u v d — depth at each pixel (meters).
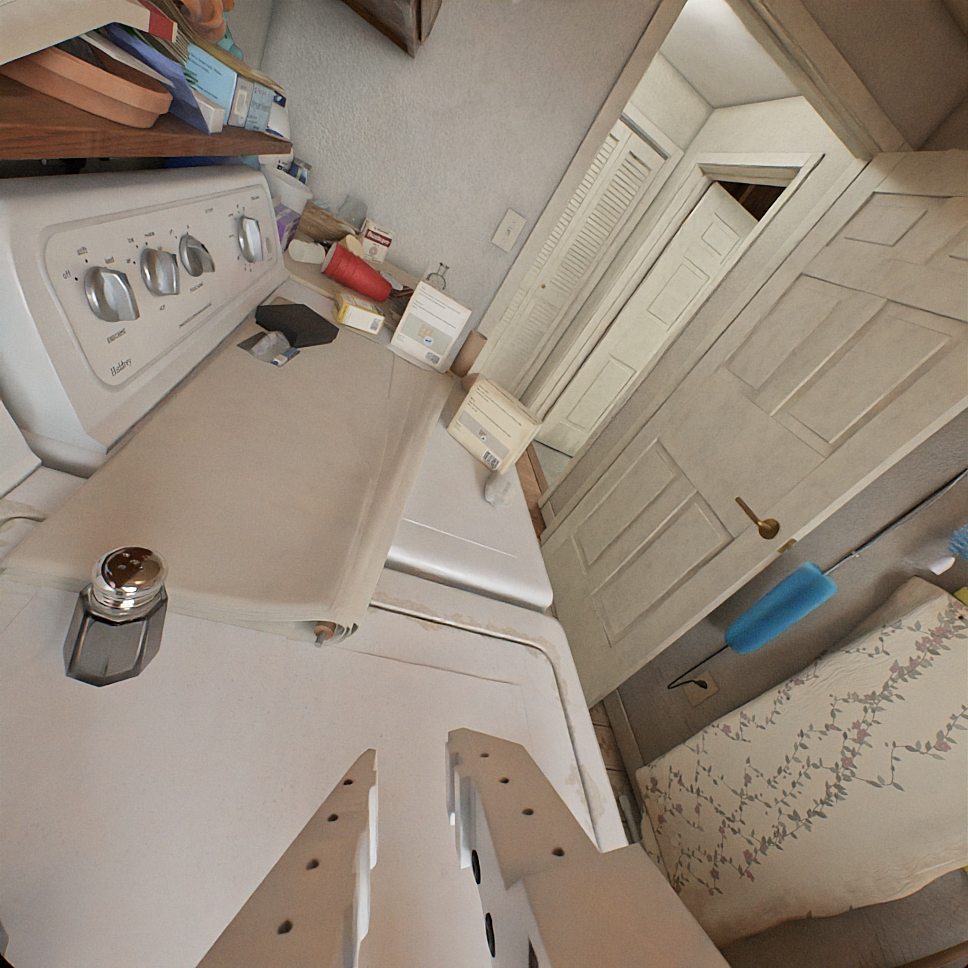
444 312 0.905
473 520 0.610
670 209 2.748
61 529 0.307
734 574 1.354
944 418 1.057
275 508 0.416
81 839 0.218
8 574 0.278
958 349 1.074
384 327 0.999
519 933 0.055
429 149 1.334
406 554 0.496
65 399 0.355
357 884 0.074
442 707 0.373
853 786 1.001
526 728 0.400
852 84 1.361
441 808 0.313
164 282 0.462
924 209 1.283
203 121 0.463
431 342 0.937
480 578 0.533
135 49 0.385
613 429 2.413
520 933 0.055
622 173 2.855
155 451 0.397
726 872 1.123
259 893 0.065
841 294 1.411
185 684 0.288
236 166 0.725
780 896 1.026
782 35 1.293
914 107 1.429
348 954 0.063
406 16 0.852
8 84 0.296
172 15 0.448
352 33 1.173
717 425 1.638
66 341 0.353
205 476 0.402
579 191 2.881
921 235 1.256
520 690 0.430
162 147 0.407
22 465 0.332
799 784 1.079
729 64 2.205
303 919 0.061
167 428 0.425
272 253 0.839
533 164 1.388
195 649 0.306
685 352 2.132
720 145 2.494
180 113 0.468
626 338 3.171
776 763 1.135
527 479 2.979
